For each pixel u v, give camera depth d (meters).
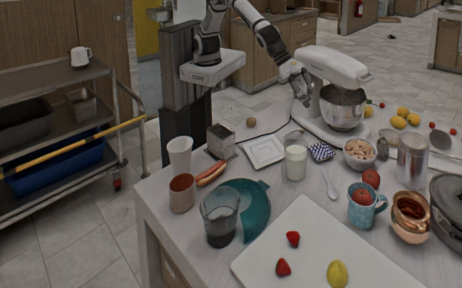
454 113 3.091
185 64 1.420
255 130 1.286
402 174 0.990
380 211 0.851
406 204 0.864
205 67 1.387
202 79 1.350
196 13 3.599
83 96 2.106
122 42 2.548
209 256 0.749
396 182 1.006
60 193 1.762
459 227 0.751
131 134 2.629
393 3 8.020
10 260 1.546
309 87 0.888
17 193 1.695
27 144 1.690
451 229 0.760
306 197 0.922
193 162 1.082
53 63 2.053
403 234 0.769
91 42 2.359
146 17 4.313
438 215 0.801
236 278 0.697
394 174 1.043
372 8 6.905
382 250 0.773
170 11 4.087
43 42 2.116
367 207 0.805
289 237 0.765
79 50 1.927
